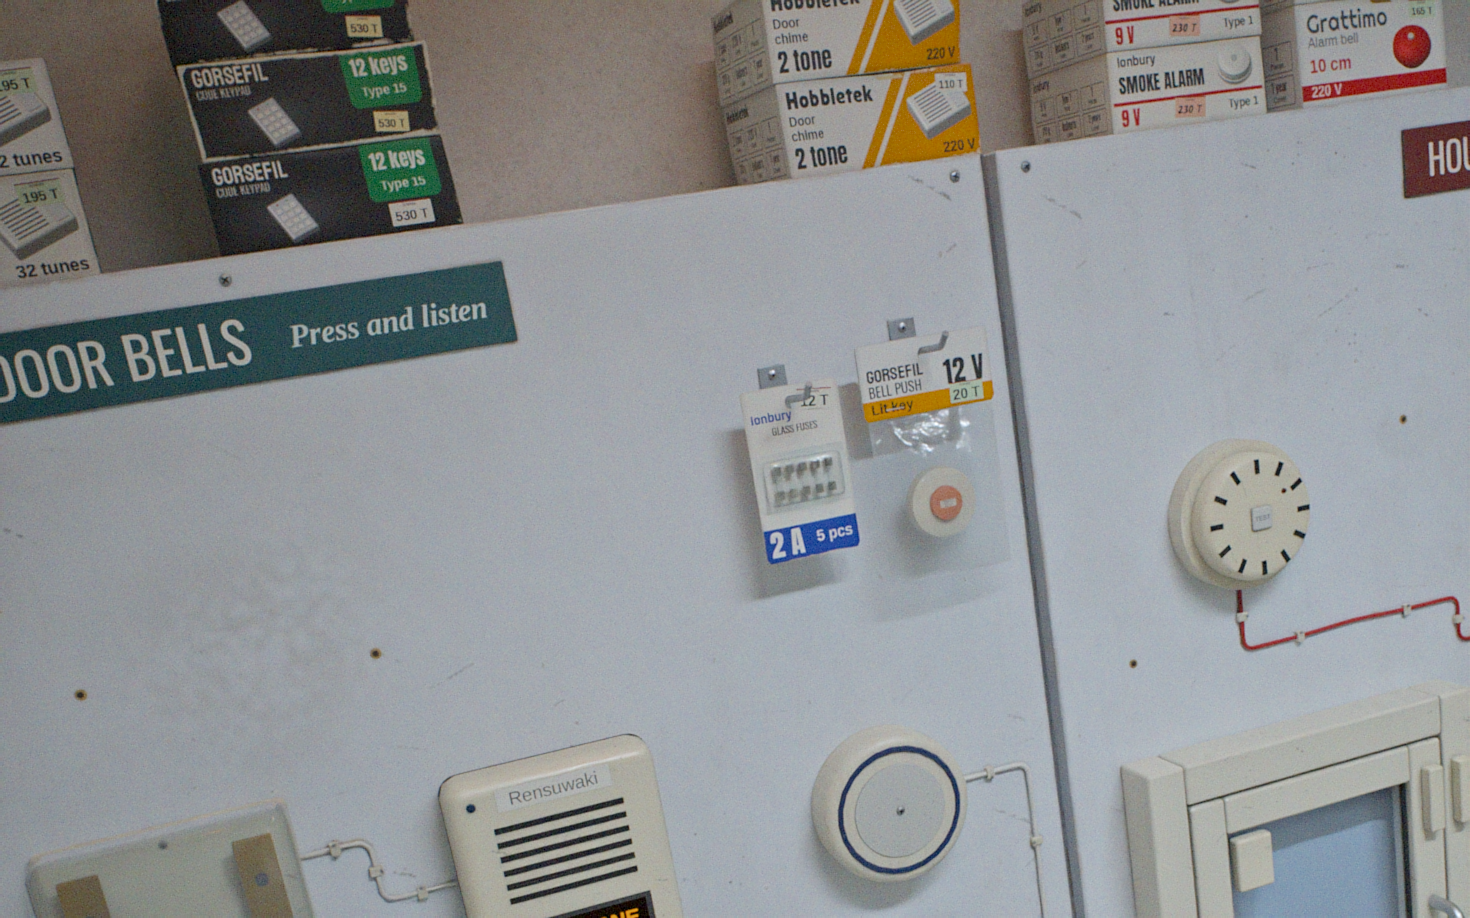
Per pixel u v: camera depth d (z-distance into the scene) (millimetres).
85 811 941
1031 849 1175
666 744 1058
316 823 990
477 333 956
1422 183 1162
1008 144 1205
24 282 882
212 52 896
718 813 1082
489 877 995
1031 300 1079
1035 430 1101
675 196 982
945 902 1159
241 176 913
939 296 1055
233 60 899
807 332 1030
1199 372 1136
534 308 967
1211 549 1133
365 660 978
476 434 972
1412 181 1159
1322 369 1171
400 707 992
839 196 1017
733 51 1042
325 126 922
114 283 886
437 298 944
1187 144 1093
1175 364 1128
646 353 997
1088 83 1097
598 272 976
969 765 1141
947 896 1159
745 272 1007
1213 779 1170
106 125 997
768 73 999
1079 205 1076
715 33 1068
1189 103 1096
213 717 955
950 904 1161
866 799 1084
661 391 1005
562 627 1016
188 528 927
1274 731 1204
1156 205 1095
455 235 942
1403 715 1218
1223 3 1090
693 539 1034
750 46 1014
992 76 1189
